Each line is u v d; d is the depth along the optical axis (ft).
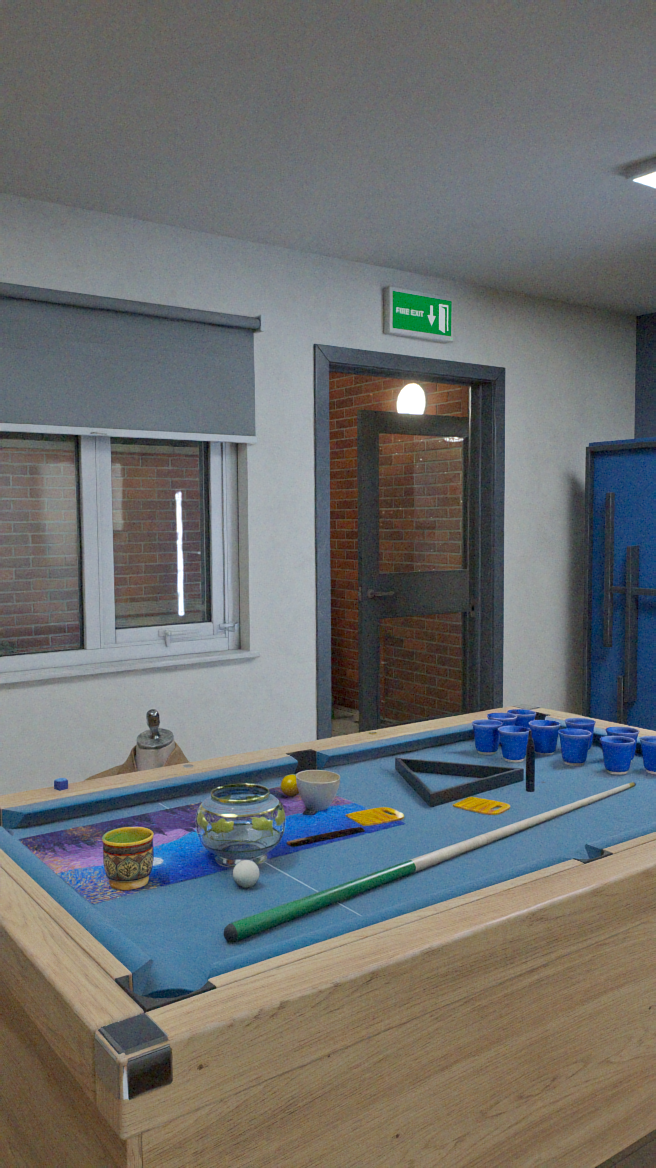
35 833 6.350
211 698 11.509
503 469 14.170
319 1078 4.286
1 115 7.859
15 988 4.486
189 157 8.799
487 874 5.557
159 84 7.323
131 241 10.562
